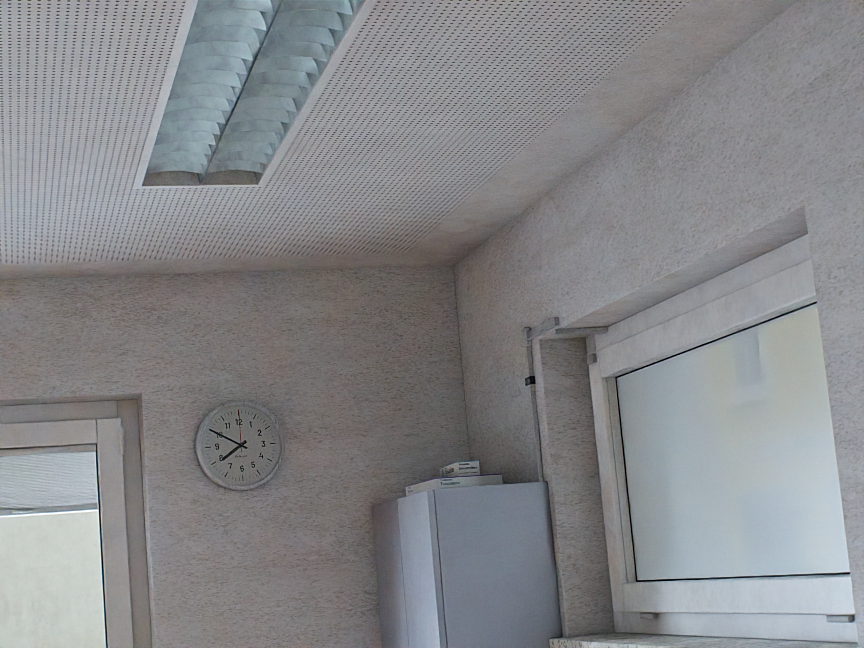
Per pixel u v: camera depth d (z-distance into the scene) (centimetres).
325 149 327.0
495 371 429.8
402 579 409.7
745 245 292.0
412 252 441.7
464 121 315.1
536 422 396.5
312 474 442.9
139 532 439.6
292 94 292.7
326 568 439.1
